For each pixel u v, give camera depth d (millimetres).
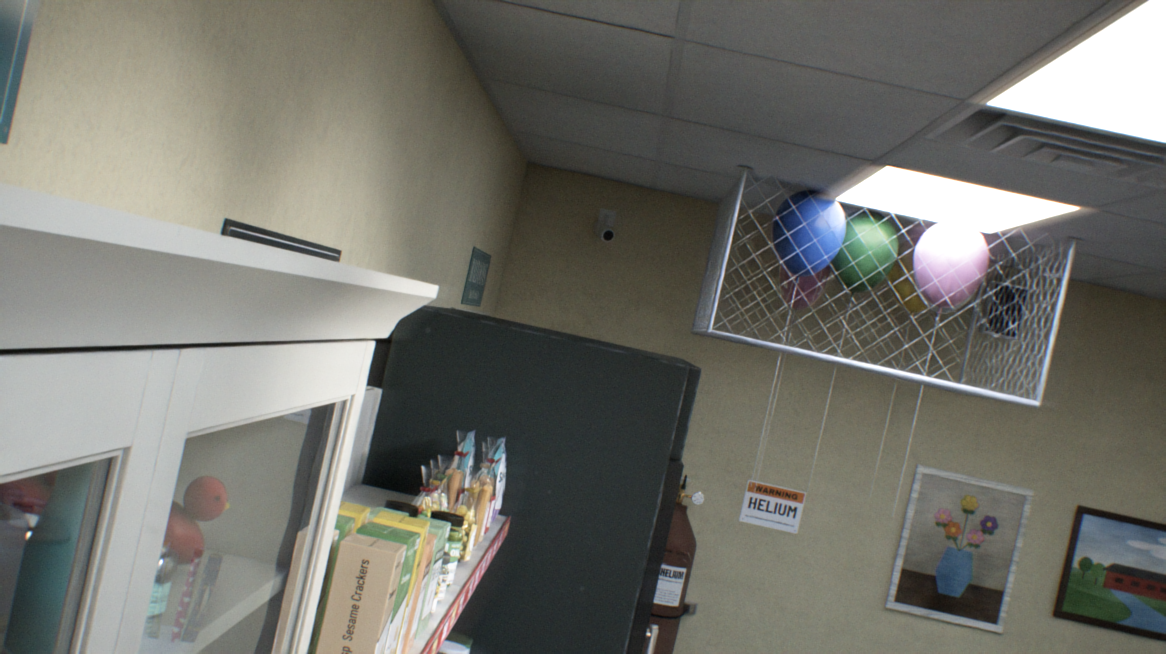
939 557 6899
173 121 1915
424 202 4138
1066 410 6886
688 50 3496
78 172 1641
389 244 3727
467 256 5426
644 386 3714
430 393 3734
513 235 6980
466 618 3733
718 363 6946
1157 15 2366
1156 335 6868
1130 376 6874
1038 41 2700
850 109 3797
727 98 4038
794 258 5560
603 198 6963
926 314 6908
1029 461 6893
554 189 6972
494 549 3263
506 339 3726
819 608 6934
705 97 4099
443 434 3733
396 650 1947
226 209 2240
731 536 6948
